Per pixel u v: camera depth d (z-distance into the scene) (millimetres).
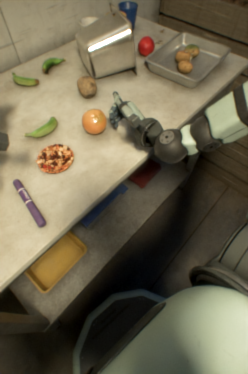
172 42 804
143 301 941
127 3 887
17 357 1030
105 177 514
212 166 1549
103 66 684
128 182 1305
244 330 191
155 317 232
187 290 243
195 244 1333
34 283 944
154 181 1311
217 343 187
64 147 550
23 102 658
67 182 505
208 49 812
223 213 1448
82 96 677
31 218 456
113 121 543
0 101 659
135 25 947
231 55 821
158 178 1323
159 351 192
